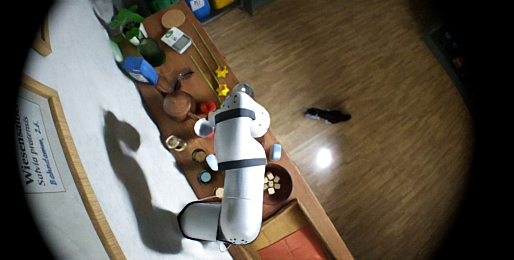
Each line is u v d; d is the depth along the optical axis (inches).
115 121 21.59
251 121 17.14
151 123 34.35
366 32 77.60
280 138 68.46
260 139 36.48
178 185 29.56
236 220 13.28
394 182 65.67
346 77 73.29
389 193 64.92
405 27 78.81
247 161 14.58
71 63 18.13
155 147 29.54
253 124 17.31
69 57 18.24
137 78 35.86
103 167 15.10
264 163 16.14
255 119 16.78
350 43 76.33
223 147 14.60
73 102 15.52
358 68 74.14
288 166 35.56
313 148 67.87
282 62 74.19
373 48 76.10
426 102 71.82
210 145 36.18
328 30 77.36
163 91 34.63
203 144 36.21
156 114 37.25
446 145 68.42
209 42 40.38
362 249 61.24
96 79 22.24
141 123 29.51
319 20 78.28
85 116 16.32
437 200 64.25
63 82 15.34
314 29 77.34
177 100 32.42
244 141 14.71
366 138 68.72
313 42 76.10
